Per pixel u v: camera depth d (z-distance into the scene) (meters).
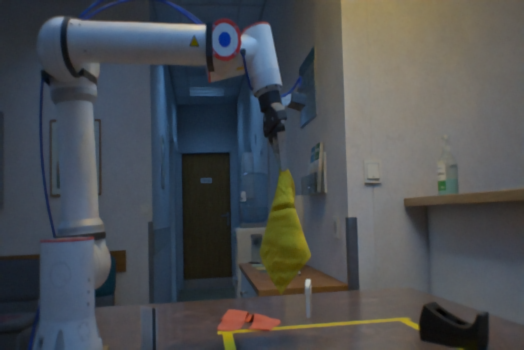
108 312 1.635
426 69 2.208
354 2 2.182
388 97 2.179
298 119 3.184
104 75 4.207
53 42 1.080
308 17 2.833
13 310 4.021
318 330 1.274
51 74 1.144
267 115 1.242
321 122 2.573
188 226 8.816
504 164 2.231
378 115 2.169
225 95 8.261
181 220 8.705
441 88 2.212
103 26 1.091
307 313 1.412
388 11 2.199
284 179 1.221
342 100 2.182
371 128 2.162
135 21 4.263
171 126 7.059
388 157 2.165
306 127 2.945
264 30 1.238
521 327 1.221
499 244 1.638
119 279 4.137
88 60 1.106
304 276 2.465
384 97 2.176
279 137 1.204
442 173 2.010
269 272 1.193
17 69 4.121
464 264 1.861
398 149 2.172
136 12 4.268
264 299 1.762
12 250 4.043
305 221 3.027
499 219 1.635
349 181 2.137
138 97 4.234
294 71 3.288
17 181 4.076
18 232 4.056
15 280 3.887
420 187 2.176
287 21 3.515
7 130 4.086
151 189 4.208
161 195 5.149
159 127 5.067
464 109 2.221
